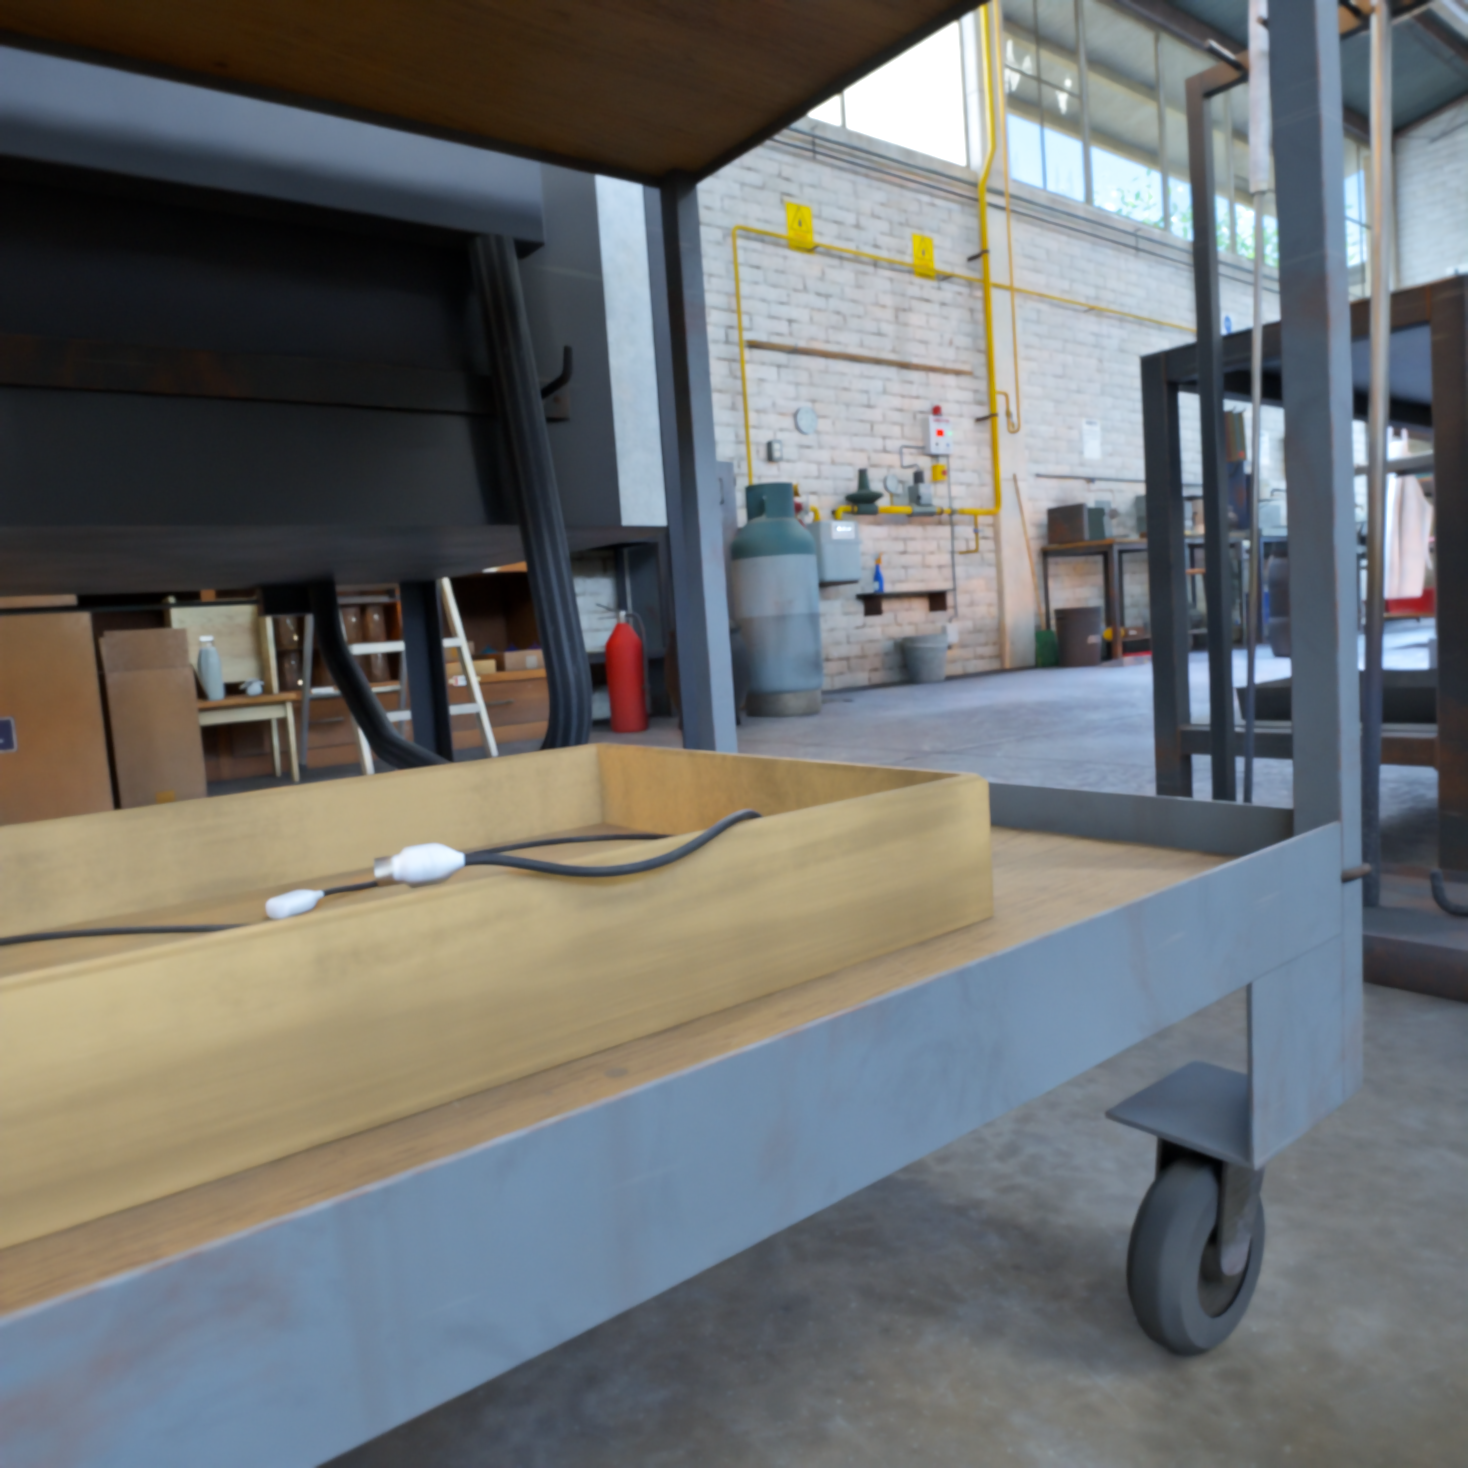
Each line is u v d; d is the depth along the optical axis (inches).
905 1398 20.56
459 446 38.47
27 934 21.26
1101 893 21.22
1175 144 395.45
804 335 230.18
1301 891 19.79
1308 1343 21.13
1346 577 20.61
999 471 261.58
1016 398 261.53
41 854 22.23
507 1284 9.96
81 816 22.79
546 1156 10.18
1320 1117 20.66
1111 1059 35.40
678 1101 11.12
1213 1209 20.53
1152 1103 21.70
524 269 39.80
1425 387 73.85
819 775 23.05
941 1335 22.33
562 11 25.92
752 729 159.11
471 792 28.18
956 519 261.98
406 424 37.24
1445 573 49.10
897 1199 27.80
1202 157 52.37
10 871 21.89
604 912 14.86
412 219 35.14
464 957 13.60
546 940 14.31
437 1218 9.52
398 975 13.07
